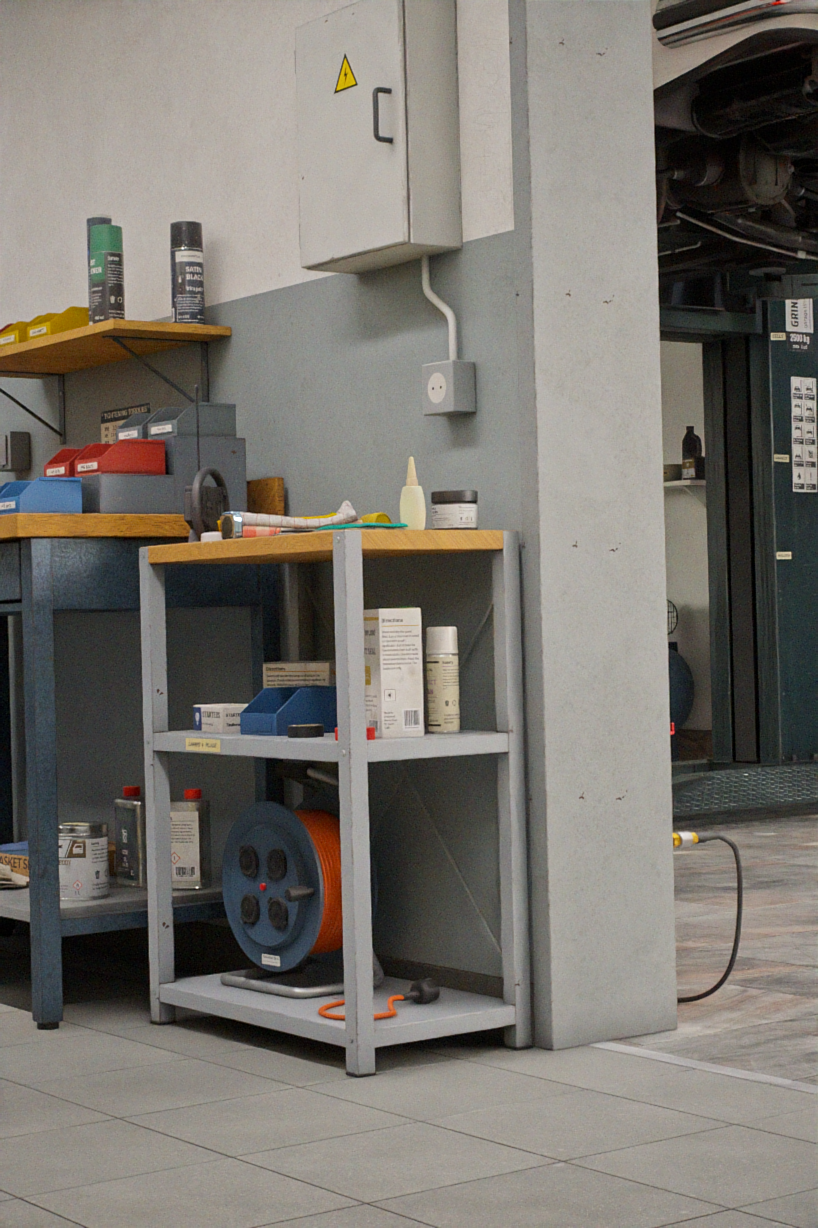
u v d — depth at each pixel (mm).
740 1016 3747
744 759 8327
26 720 3804
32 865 3795
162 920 3808
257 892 3728
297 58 3823
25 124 4920
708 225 6775
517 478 3546
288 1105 3146
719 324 8062
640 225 3629
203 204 4312
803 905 5135
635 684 3603
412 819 3792
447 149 3634
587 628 3545
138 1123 3056
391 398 3819
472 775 3655
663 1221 2495
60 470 3988
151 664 3805
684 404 9594
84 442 4724
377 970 3721
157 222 4457
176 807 4058
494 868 3612
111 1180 2748
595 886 3545
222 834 4297
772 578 8191
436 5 3626
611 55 3599
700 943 4587
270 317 4125
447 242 3630
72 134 4742
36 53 4871
